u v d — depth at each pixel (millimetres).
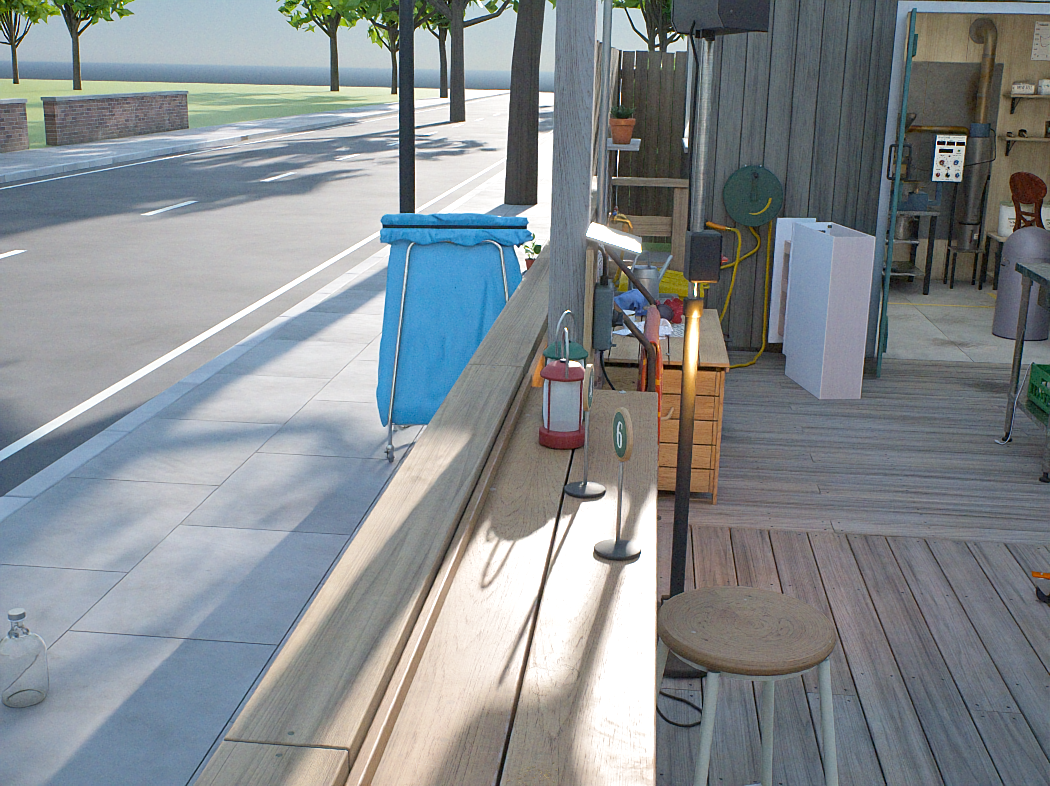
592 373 2047
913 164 9603
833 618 3944
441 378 5365
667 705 3361
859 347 6478
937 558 4419
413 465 2049
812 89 7145
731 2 2924
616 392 2728
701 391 4800
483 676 1450
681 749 3146
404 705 1381
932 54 9917
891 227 6732
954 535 4643
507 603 1648
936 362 7415
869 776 3042
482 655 1502
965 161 9797
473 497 1962
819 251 6492
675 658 3546
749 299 7504
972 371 7211
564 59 2754
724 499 4979
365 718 1269
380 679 1339
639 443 2362
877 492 5101
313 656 1385
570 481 2137
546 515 1974
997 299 8179
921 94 10002
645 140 11707
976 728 3292
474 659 1491
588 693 1416
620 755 1290
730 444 5709
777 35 7089
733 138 7266
